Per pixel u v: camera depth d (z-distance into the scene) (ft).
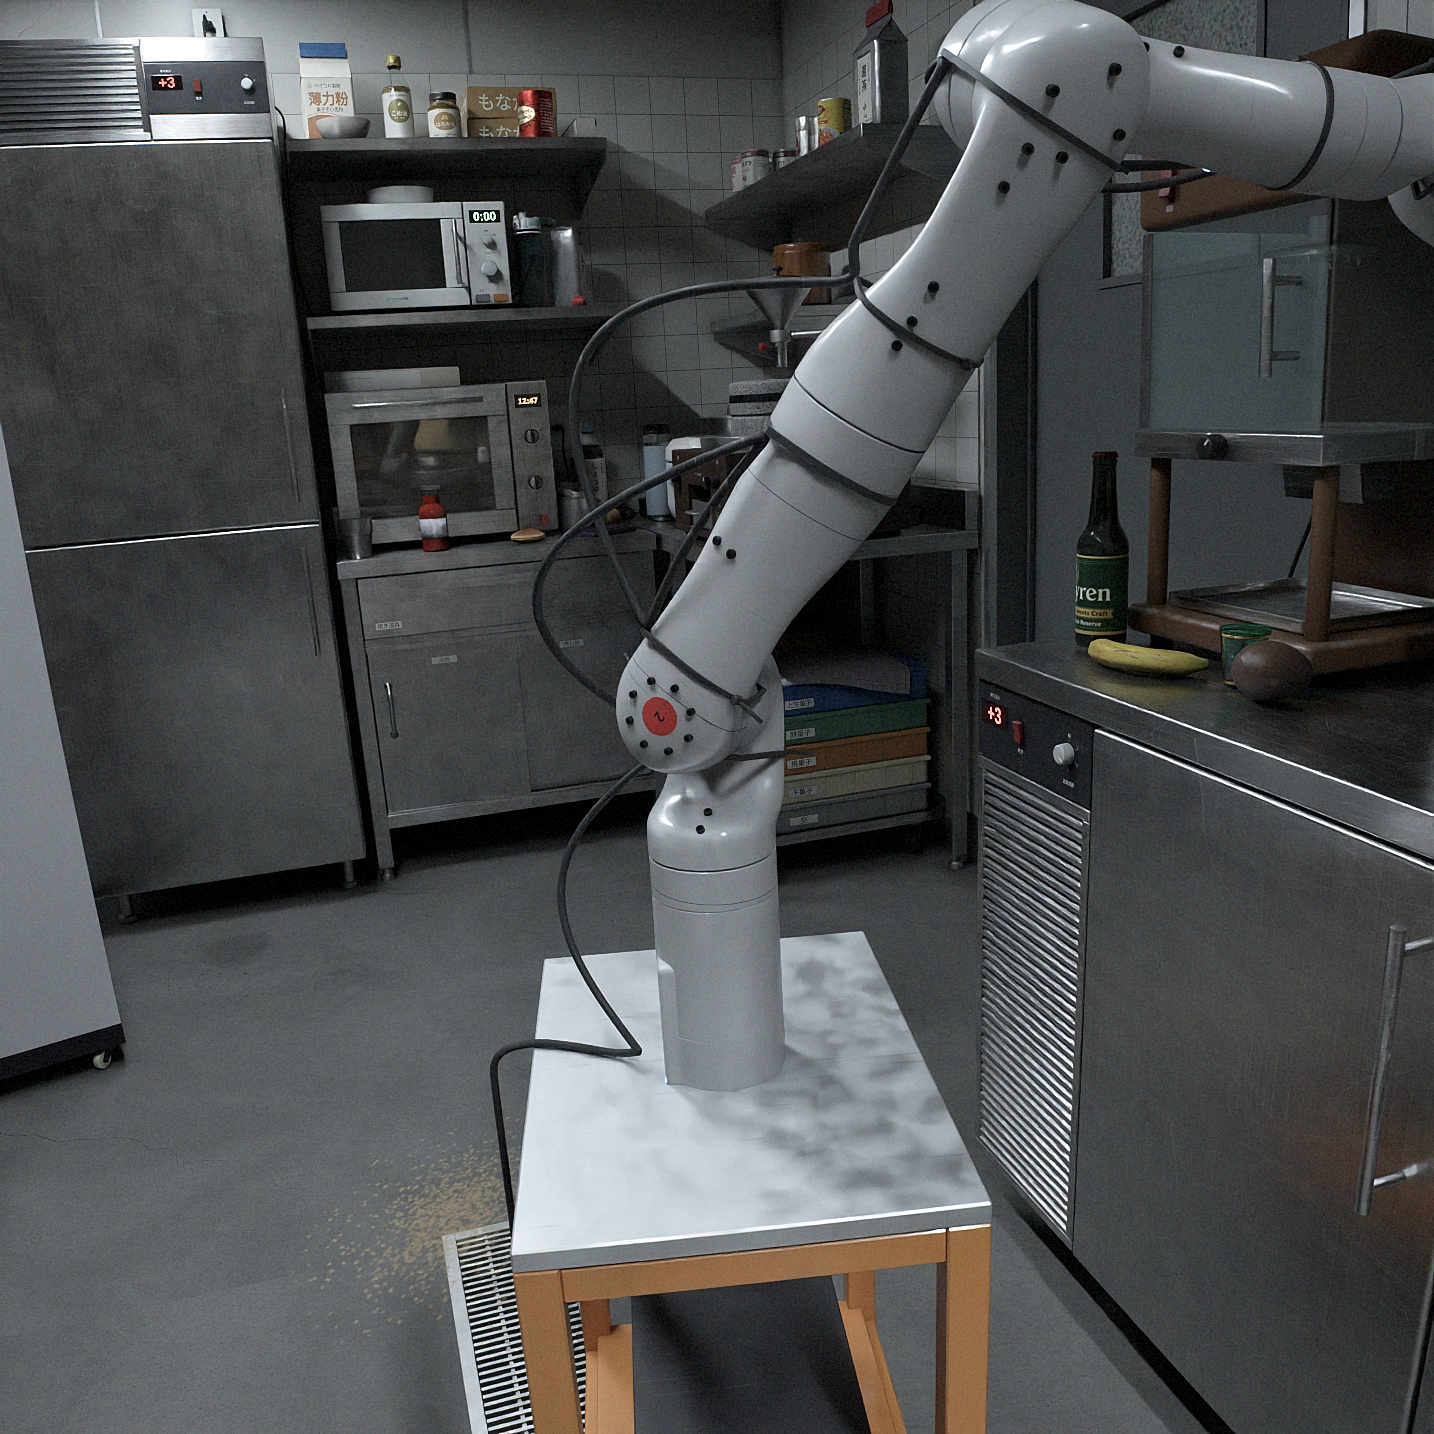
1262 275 3.597
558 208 10.602
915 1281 4.950
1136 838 3.843
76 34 9.152
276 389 8.230
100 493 8.036
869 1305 3.862
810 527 2.296
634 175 10.734
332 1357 4.683
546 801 9.888
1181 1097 3.774
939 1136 2.581
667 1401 3.124
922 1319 4.736
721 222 10.996
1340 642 3.840
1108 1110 4.195
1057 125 1.899
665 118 10.696
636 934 8.429
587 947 8.265
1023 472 8.354
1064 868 4.326
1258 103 2.109
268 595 8.536
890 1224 2.347
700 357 11.315
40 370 7.744
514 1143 6.069
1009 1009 4.878
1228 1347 3.675
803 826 9.109
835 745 9.030
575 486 10.071
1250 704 3.703
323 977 8.010
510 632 9.466
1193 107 2.141
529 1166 2.555
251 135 7.824
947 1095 6.279
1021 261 2.053
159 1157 6.063
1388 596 4.384
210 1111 6.469
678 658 2.477
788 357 11.497
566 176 10.486
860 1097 2.745
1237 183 3.793
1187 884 3.619
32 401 7.773
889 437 2.202
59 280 7.654
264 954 8.403
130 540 8.183
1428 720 3.428
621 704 2.597
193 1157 6.054
